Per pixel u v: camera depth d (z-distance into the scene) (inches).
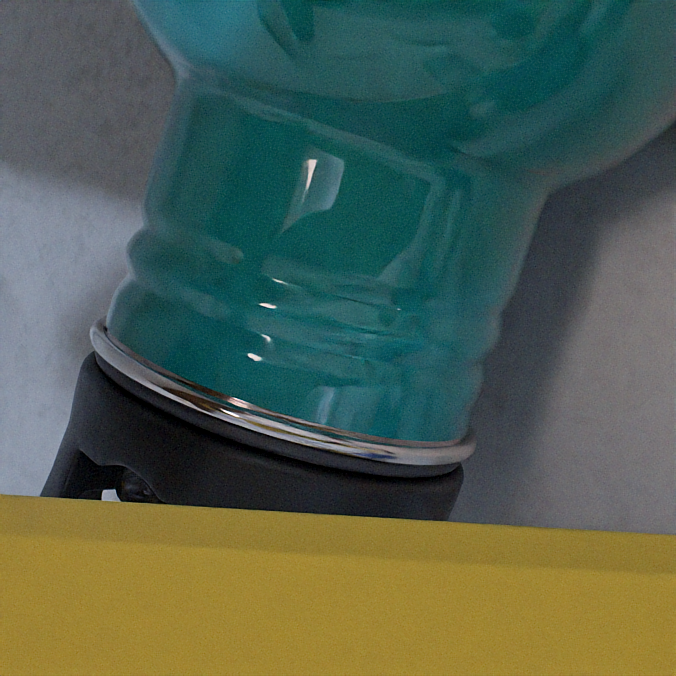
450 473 7.00
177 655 2.00
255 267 6.28
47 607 2.09
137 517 2.40
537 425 8.02
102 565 2.20
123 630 2.05
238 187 6.26
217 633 2.06
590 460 7.83
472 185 6.26
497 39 5.61
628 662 2.04
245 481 6.31
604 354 7.81
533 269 8.06
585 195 7.90
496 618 2.13
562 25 5.64
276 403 6.30
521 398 8.08
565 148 6.14
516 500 8.08
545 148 6.10
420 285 6.30
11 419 10.35
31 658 1.98
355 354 6.32
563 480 7.92
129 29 9.82
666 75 6.07
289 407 6.30
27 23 10.38
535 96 5.81
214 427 6.34
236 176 6.26
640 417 7.68
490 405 8.19
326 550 2.29
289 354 6.28
